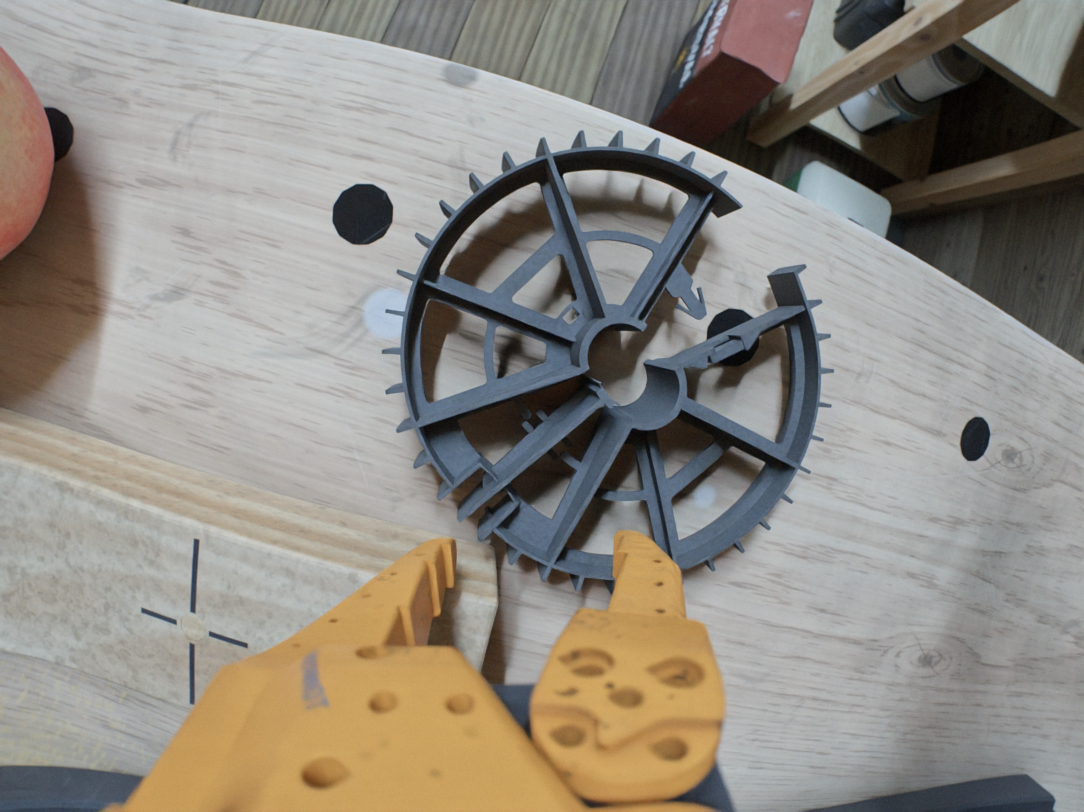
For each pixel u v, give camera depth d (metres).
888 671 0.207
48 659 0.126
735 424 0.163
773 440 0.183
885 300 0.181
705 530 0.168
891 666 0.207
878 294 0.180
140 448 0.158
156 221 0.148
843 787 0.216
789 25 0.662
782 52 0.669
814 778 0.212
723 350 0.153
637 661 0.060
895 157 0.974
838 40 0.915
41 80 0.135
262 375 0.160
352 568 0.134
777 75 0.675
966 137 0.935
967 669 0.215
